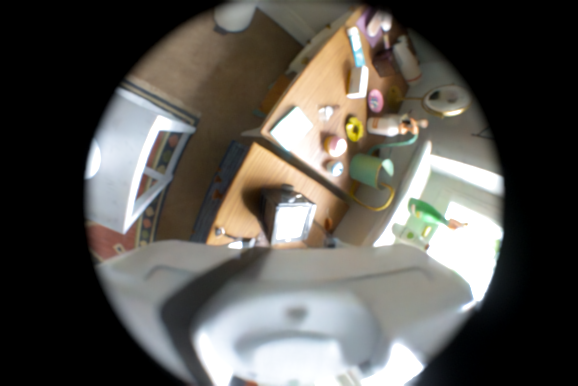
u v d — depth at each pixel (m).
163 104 0.642
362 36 0.324
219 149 0.946
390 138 0.575
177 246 0.082
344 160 0.506
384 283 0.058
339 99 0.401
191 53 0.579
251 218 0.425
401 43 0.335
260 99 0.920
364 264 0.074
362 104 0.443
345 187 0.561
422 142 0.451
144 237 0.873
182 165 0.864
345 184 0.555
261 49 0.748
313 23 0.612
